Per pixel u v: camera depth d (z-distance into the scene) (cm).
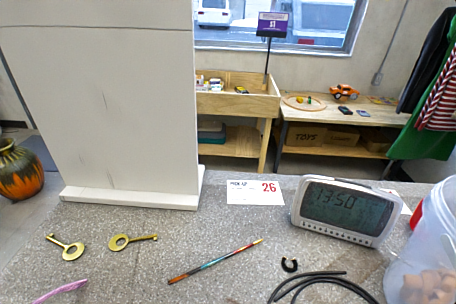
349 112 168.1
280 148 188.7
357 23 180.9
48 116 37.9
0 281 32.4
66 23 29.4
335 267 36.9
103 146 41.0
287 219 44.9
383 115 171.8
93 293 32.1
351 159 227.5
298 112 169.3
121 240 39.5
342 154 190.1
